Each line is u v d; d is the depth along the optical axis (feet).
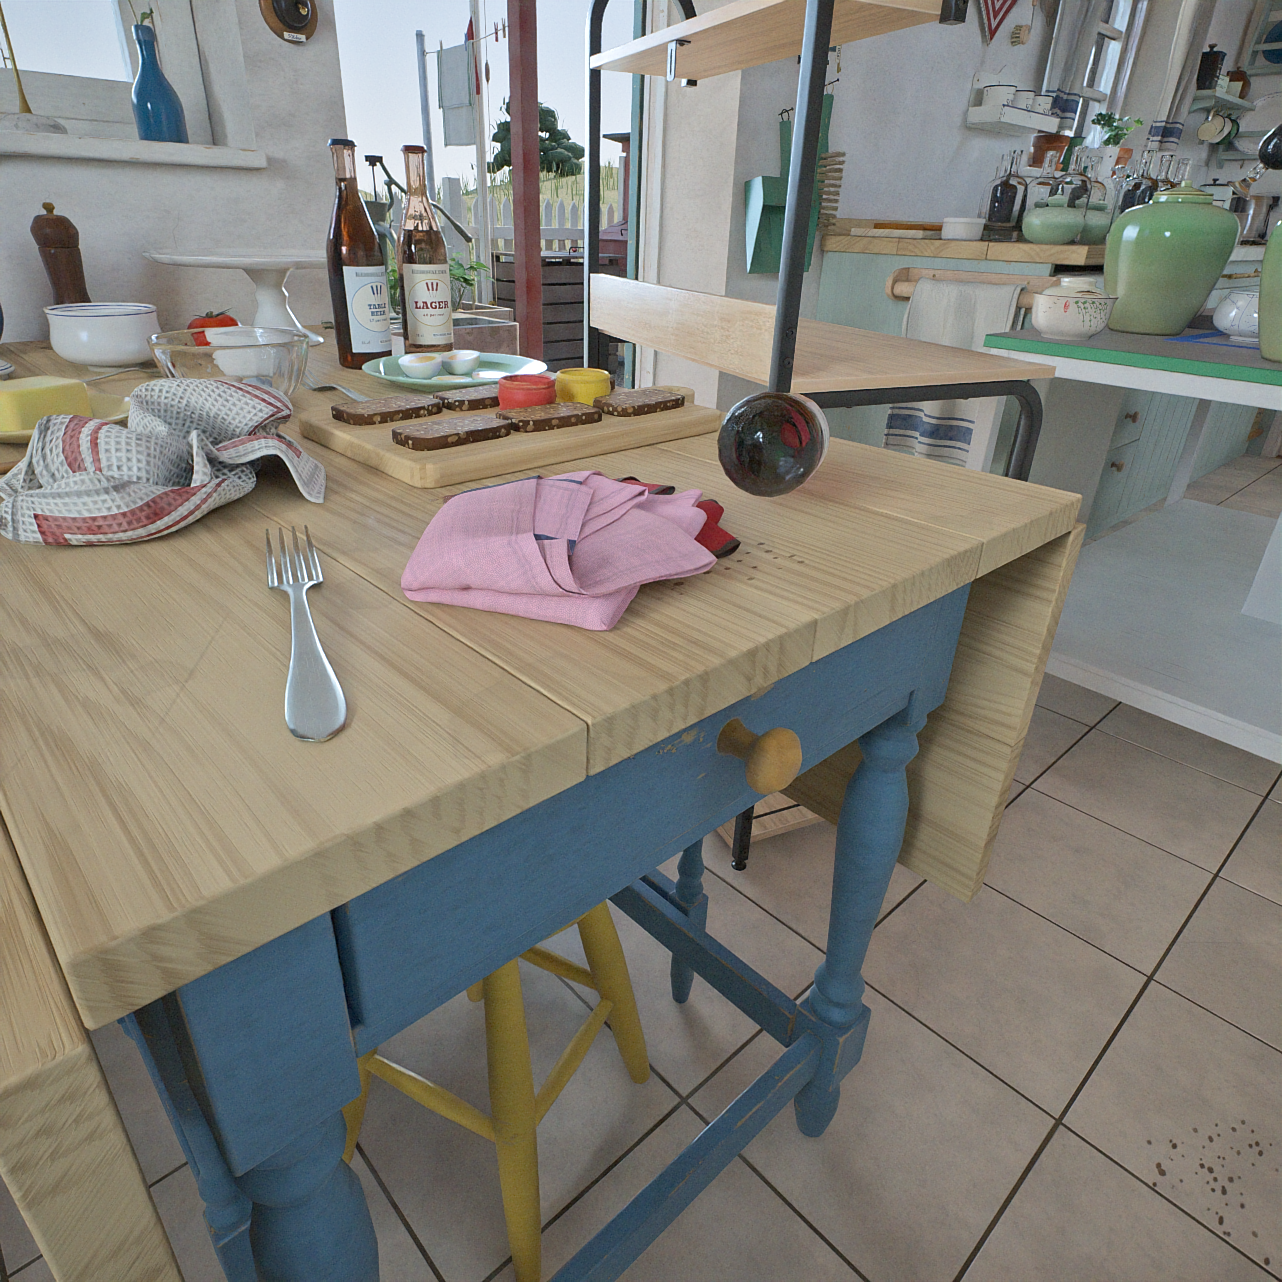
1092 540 8.954
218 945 0.742
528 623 1.218
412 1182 2.831
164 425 1.562
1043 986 3.644
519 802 0.950
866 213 7.160
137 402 1.660
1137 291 4.761
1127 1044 3.396
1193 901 4.137
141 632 1.156
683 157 6.257
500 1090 2.326
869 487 1.904
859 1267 2.640
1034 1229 2.756
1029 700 2.173
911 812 2.527
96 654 1.096
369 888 0.842
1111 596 5.675
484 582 1.176
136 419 1.623
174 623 1.184
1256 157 11.554
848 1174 2.897
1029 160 9.541
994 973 3.700
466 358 2.906
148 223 3.711
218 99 4.058
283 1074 1.078
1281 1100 3.195
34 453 1.440
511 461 1.900
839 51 6.092
